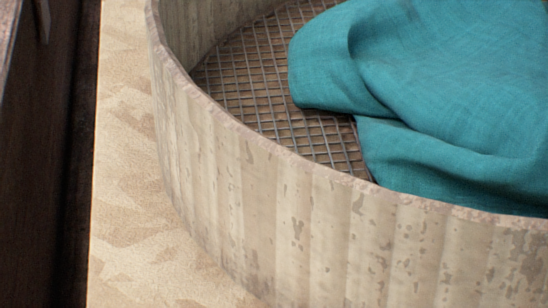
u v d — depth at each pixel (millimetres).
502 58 439
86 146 834
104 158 449
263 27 552
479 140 408
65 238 735
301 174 318
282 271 352
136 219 412
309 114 478
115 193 427
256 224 350
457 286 312
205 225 385
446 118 419
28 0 689
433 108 424
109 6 574
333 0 579
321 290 343
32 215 633
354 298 336
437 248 306
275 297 363
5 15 637
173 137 388
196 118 356
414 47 474
